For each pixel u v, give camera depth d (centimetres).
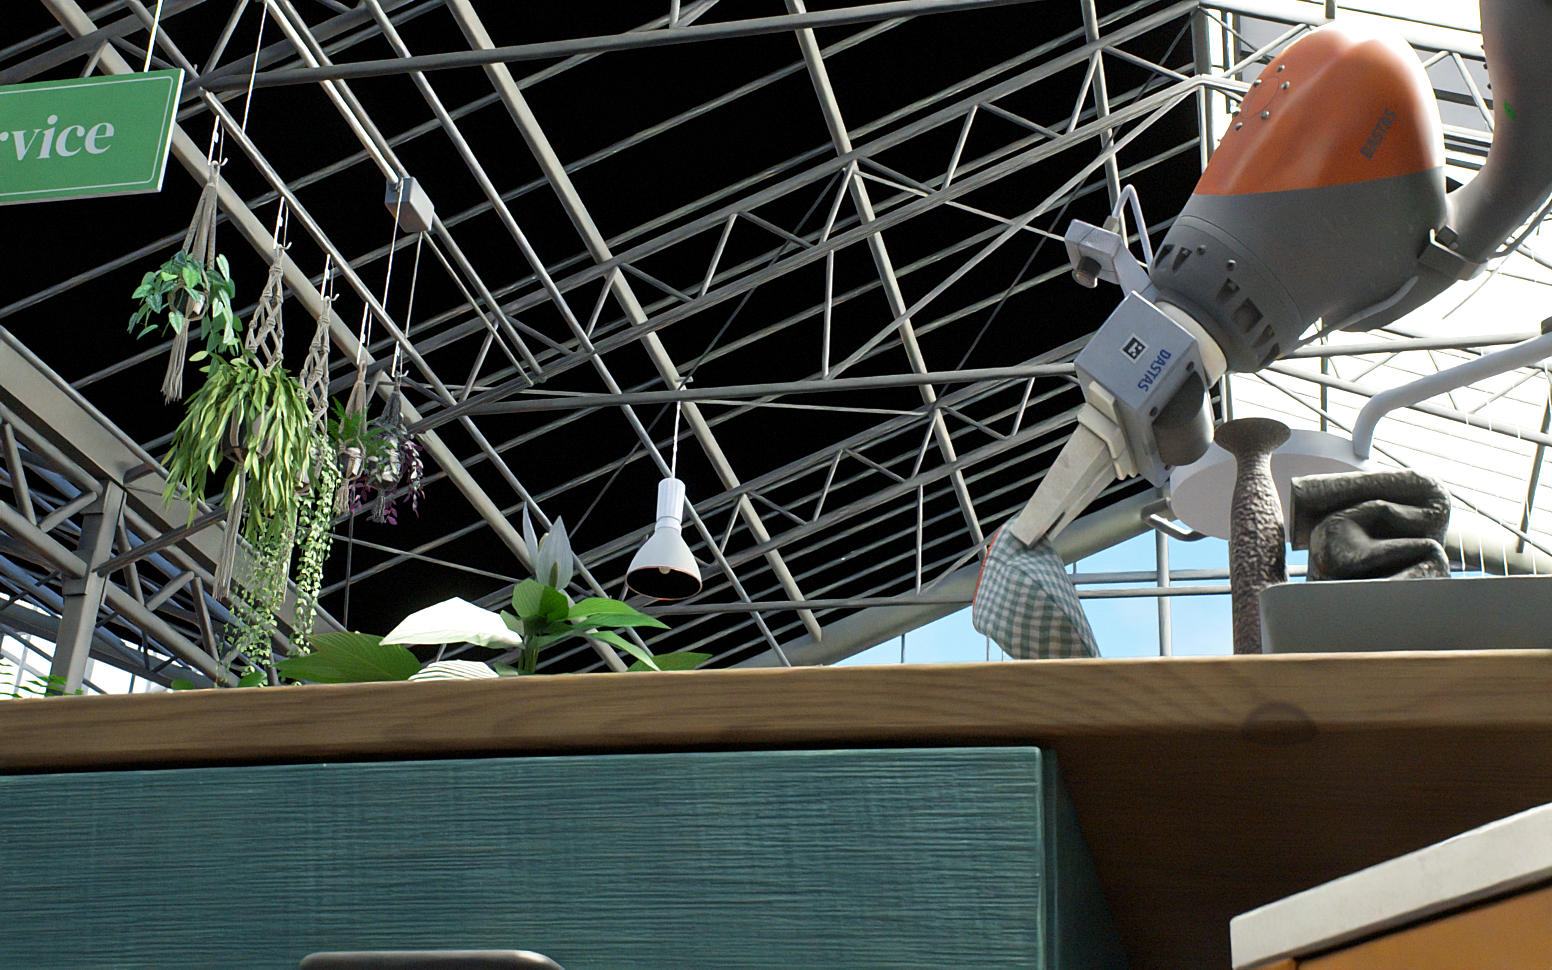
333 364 1148.3
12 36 894.0
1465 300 1096.2
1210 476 170.7
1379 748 91.3
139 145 455.8
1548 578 93.7
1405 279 122.6
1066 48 1126.7
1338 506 131.8
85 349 1076.7
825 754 95.1
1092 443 120.7
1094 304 1360.8
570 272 1150.6
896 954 90.3
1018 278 1266.1
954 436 1442.4
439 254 985.0
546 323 1183.4
